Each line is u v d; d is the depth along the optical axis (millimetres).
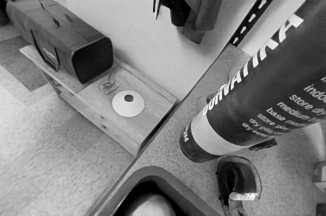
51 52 683
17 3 666
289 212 256
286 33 89
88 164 1029
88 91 768
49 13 682
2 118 1044
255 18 425
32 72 1272
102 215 120
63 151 1032
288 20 93
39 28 638
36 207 855
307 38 77
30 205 853
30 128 1055
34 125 1071
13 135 1008
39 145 1015
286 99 95
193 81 778
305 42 78
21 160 949
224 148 173
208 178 252
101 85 756
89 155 1059
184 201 152
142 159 241
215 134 165
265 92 103
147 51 822
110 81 834
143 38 775
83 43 640
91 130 1151
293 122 105
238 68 418
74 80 781
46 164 970
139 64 939
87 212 898
